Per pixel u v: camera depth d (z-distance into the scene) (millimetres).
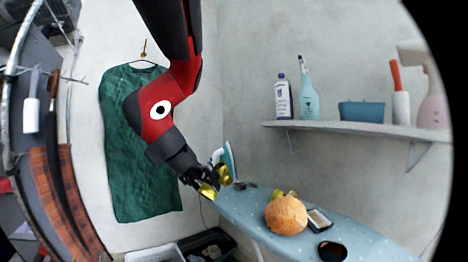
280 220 258
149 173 638
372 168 145
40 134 209
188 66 180
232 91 794
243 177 805
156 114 223
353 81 160
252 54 560
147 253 739
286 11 246
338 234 165
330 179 312
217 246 953
